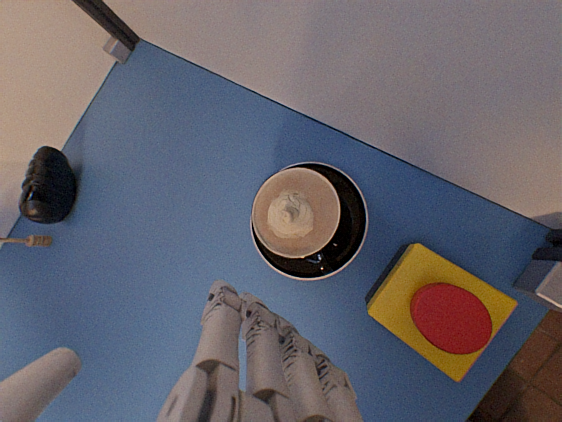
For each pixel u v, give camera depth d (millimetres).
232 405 53
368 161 241
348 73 163
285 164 272
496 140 137
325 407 74
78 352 329
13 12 313
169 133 347
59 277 372
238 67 268
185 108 345
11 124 368
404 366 199
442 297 135
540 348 683
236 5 170
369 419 201
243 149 297
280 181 211
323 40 149
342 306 224
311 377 83
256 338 85
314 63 176
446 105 136
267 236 206
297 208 192
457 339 129
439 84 126
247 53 225
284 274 237
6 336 390
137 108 383
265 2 150
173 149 339
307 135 270
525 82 100
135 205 344
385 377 202
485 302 147
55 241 393
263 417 53
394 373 201
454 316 132
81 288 351
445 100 133
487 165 162
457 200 208
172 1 223
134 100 390
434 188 216
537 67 93
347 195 233
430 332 134
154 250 316
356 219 225
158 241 317
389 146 220
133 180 355
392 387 199
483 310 128
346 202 232
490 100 117
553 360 670
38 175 341
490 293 147
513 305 143
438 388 189
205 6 196
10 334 388
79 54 384
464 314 130
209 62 311
